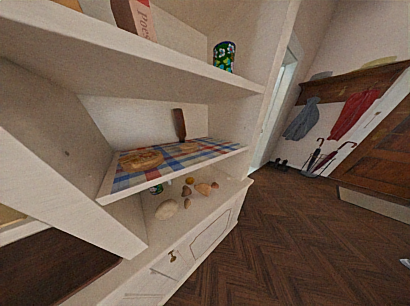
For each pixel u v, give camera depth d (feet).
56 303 0.632
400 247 2.381
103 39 0.322
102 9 0.799
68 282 0.736
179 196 1.544
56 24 0.268
